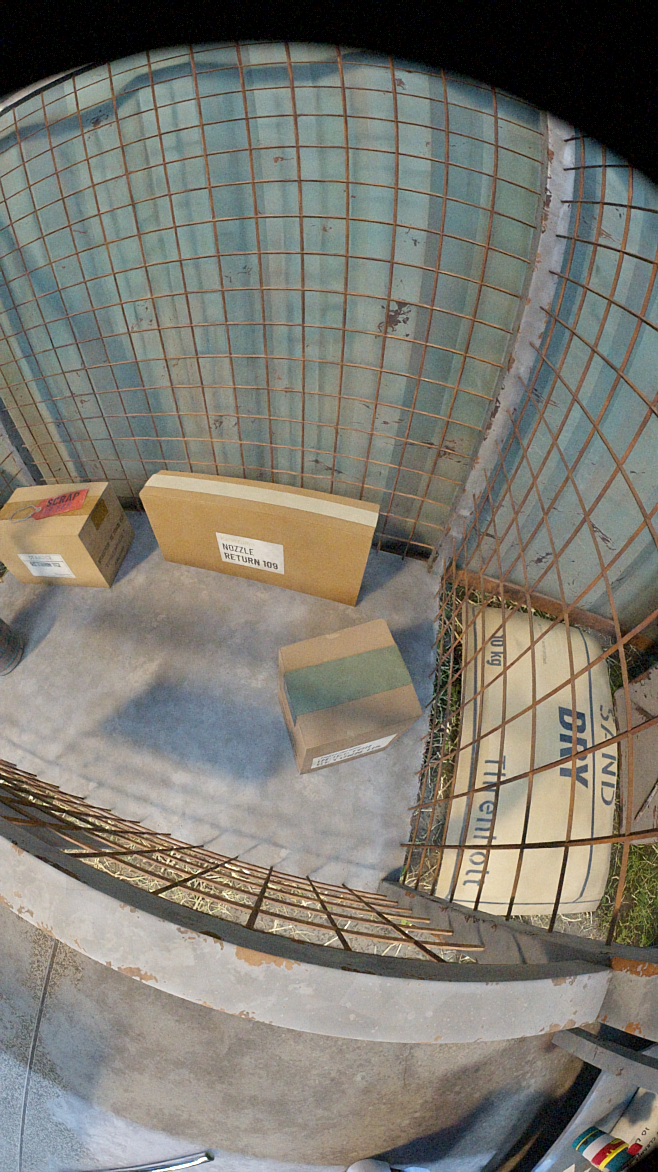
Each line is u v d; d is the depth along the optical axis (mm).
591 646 554
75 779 537
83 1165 225
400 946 485
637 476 370
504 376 301
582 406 176
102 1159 248
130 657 619
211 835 496
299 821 497
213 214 214
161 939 94
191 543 625
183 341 448
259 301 385
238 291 366
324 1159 270
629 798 116
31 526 572
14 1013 425
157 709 578
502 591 339
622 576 549
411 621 615
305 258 312
